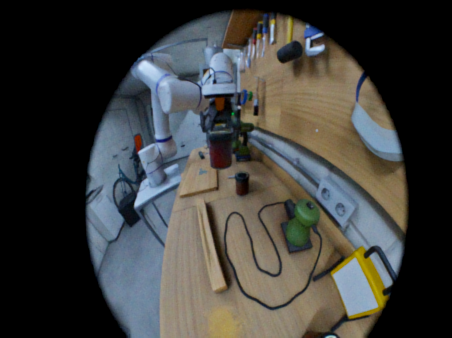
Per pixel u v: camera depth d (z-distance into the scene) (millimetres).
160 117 515
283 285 247
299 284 244
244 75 649
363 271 116
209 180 570
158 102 439
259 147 823
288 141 486
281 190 538
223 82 232
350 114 157
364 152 153
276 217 415
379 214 152
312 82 220
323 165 328
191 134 3333
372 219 175
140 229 1359
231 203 469
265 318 194
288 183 538
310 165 391
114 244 1038
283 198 495
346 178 247
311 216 246
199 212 369
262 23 213
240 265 290
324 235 346
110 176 1193
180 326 163
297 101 313
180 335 148
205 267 280
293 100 329
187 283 242
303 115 313
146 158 568
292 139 410
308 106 277
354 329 118
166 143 667
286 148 516
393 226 111
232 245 334
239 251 320
